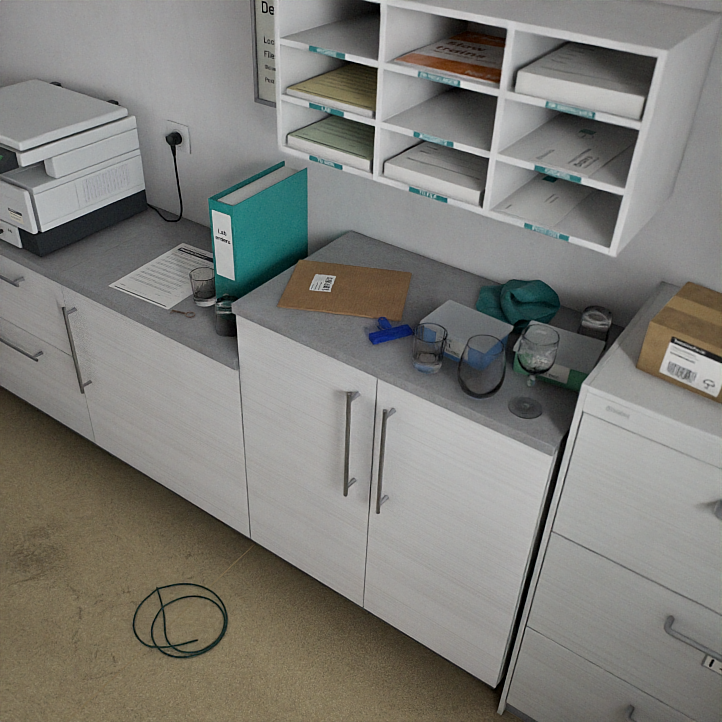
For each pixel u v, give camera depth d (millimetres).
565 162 1335
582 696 1728
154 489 2514
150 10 2119
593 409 1347
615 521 1436
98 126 2206
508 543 1618
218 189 2300
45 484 2513
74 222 2246
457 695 1982
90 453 2636
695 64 1298
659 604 1470
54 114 2185
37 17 2404
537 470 1475
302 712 1930
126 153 2312
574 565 1550
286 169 2003
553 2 1360
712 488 1284
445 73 1365
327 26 1597
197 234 2354
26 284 2288
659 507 1364
